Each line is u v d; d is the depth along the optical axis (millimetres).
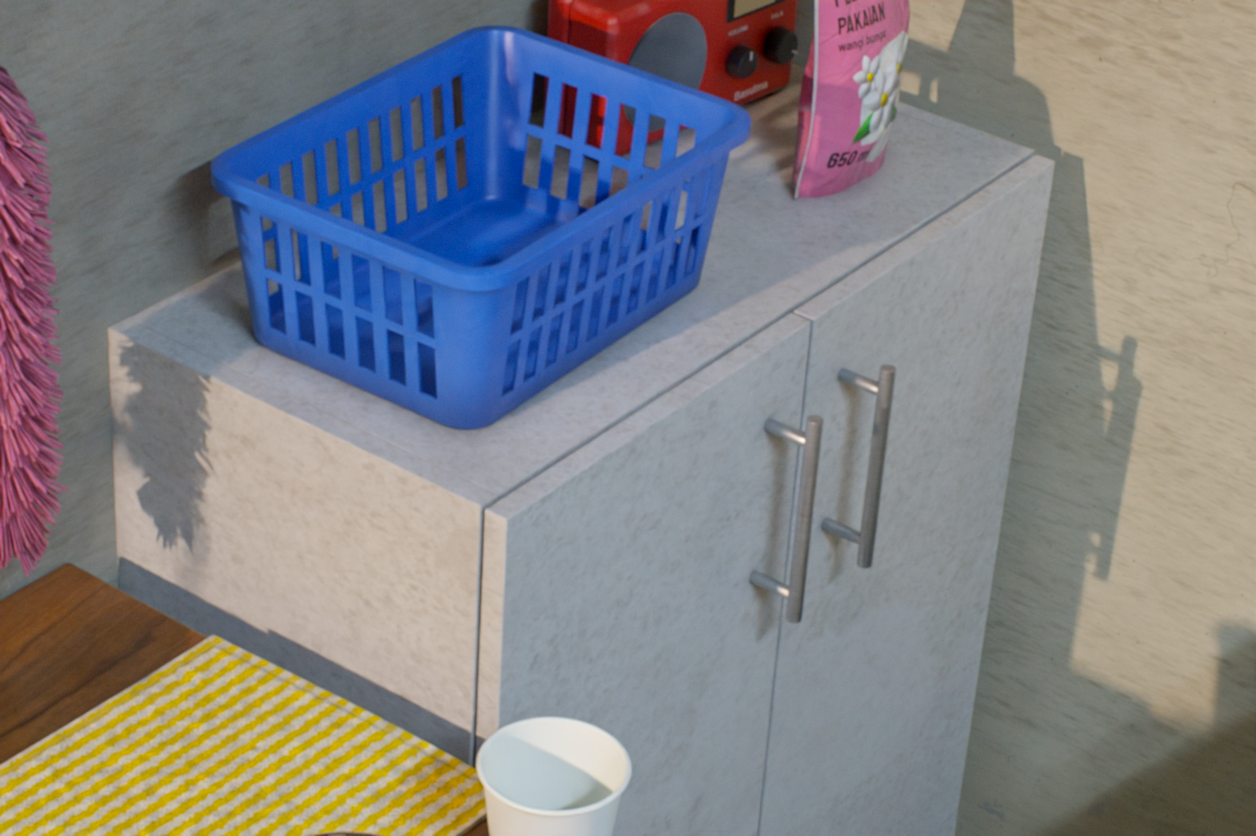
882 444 2098
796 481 2107
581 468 1853
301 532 1925
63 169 1875
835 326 2066
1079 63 2271
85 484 2007
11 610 1958
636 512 1929
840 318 2068
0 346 1760
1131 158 2276
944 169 2241
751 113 2306
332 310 1997
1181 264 2286
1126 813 2544
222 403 1922
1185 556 2396
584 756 1737
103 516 2035
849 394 2124
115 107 1894
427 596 1872
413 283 1829
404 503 1850
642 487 1924
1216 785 2471
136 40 1887
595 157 2088
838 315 2064
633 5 2161
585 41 2169
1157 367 2339
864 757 2391
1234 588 2378
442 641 1881
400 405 1898
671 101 2034
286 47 2012
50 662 1912
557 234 1838
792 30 2312
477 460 1851
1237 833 2477
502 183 2142
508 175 2139
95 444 2000
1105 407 2386
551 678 1917
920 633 2392
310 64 2040
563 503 1848
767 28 2286
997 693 2581
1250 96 2190
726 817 2216
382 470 1850
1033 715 2565
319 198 1989
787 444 2072
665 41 2189
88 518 2023
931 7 2335
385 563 1885
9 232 1743
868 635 2308
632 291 2043
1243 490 2335
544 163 2116
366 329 1977
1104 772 2541
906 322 2158
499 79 2111
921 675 2426
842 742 2343
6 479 1822
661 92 2037
